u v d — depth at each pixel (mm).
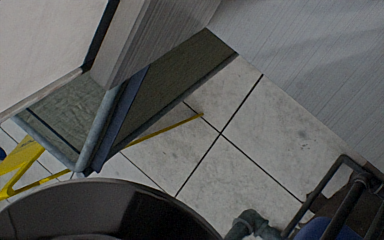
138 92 911
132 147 1832
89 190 78
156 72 918
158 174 1826
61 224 76
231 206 1726
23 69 254
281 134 1517
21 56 244
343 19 326
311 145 1485
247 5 353
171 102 1136
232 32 367
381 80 331
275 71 364
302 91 361
